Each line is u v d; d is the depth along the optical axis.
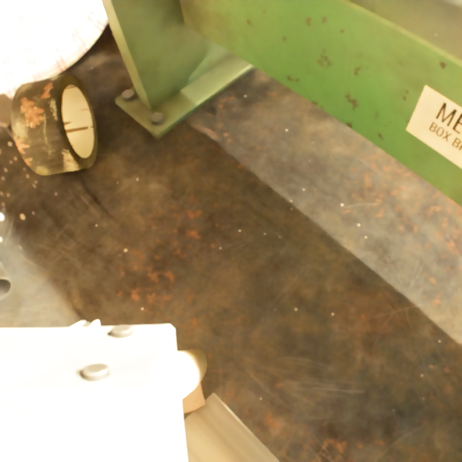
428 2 0.222
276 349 0.332
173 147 0.437
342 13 0.235
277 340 0.335
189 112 0.450
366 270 0.355
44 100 0.347
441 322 0.327
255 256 0.371
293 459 0.291
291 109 0.446
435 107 0.232
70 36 0.535
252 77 0.475
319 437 0.297
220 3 0.322
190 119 0.453
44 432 0.076
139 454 0.077
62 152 0.365
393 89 0.249
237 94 0.464
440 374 0.308
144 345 0.100
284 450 0.295
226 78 0.464
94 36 0.499
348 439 0.294
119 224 0.399
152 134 0.443
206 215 0.395
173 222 0.395
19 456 0.064
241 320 0.345
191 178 0.416
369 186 0.393
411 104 0.246
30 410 0.075
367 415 0.300
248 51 0.345
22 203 0.423
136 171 0.427
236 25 0.329
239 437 0.301
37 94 0.350
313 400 0.310
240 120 0.445
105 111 0.472
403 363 0.316
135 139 0.447
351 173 0.402
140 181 0.420
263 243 0.376
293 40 0.290
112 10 0.327
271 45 0.314
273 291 0.354
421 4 0.221
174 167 0.424
